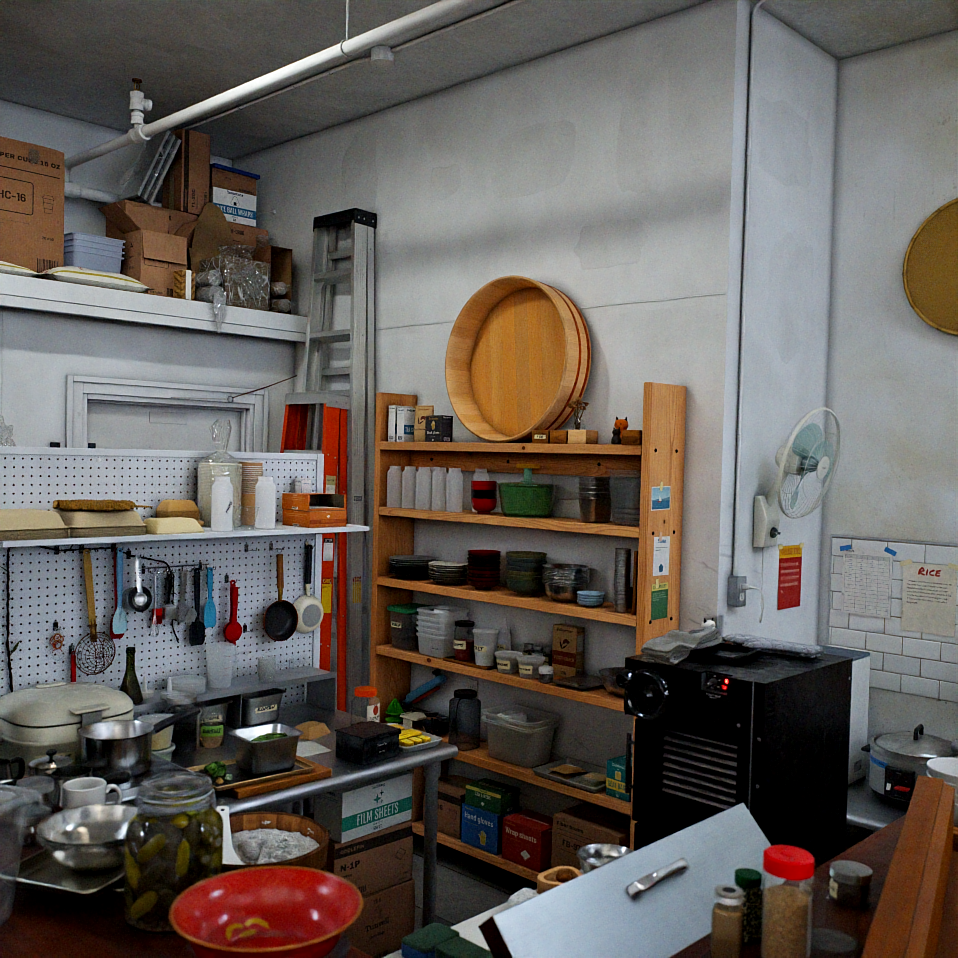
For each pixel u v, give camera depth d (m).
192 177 5.375
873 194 4.240
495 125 4.577
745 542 3.930
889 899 1.386
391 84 4.758
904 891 1.413
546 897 1.567
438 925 1.885
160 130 4.471
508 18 4.009
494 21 4.040
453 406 4.503
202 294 5.070
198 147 5.395
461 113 4.727
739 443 3.835
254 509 3.400
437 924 1.889
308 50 4.381
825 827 2.491
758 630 4.032
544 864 4.142
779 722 2.296
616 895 1.653
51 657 3.022
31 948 1.542
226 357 5.331
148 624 3.244
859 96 4.280
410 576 4.694
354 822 3.035
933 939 1.432
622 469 4.048
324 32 4.188
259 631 3.548
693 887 1.768
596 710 4.191
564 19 4.005
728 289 3.767
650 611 3.767
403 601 4.924
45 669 3.010
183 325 4.940
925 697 4.098
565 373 4.067
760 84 3.878
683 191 3.895
